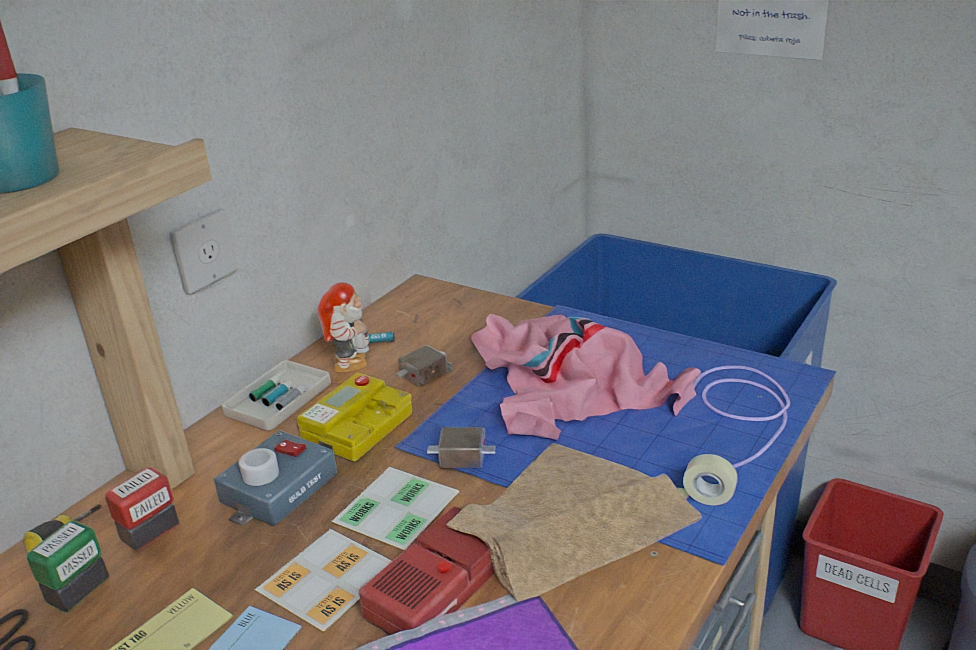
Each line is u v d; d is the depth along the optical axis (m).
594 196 2.082
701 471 1.016
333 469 1.118
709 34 1.780
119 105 1.046
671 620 0.897
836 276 1.855
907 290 1.789
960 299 1.742
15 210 0.750
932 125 1.635
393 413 1.189
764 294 1.919
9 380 1.007
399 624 0.879
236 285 1.257
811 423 1.182
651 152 1.957
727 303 1.975
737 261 1.920
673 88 1.868
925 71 1.602
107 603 0.962
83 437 1.104
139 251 1.113
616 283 2.108
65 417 1.077
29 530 1.024
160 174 0.854
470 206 1.701
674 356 1.309
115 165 0.872
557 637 0.875
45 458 1.066
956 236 1.695
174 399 1.090
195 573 0.993
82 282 1.016
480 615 0.912
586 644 0.878
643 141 1.956
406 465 1.134
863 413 1.956
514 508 1.045
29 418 1.037
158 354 1.055
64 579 0.938
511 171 1.795
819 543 1.858
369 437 1.157
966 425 1.844
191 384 1.229
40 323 1.023
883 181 1.724
